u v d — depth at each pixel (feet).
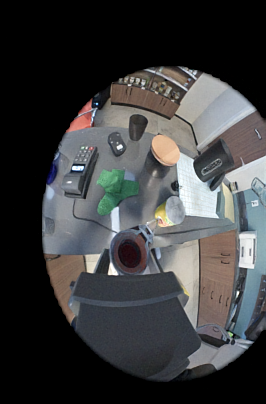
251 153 2.767
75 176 0.458
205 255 4.438
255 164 2.535
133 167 0.997
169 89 2.847
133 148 1.000
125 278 0.194
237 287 2.864
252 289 2.752
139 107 3.567
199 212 1.539
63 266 0.860
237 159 3.710
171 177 1.295
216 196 1.960
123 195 0.914
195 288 4.864
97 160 0.738
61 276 0.710
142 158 1.067
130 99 2.702
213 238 3.985
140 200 1.027
